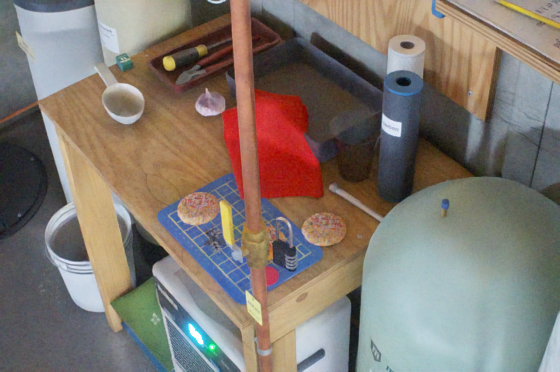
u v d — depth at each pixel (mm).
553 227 1228
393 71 1411
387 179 1511
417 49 1459
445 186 1298
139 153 1626
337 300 1671
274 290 1396
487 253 1187
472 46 1437
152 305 2142
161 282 1715
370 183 1578
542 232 1218
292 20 1877
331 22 1765
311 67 1815
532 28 1070
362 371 1417
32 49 2088
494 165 1573
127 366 2224
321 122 1692
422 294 1197
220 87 1775
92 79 1796
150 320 2132
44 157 2808
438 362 1193
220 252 1439
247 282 1402
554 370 821
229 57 1846
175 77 1793
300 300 1434
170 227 1485
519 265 1175
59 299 2377
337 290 1499
